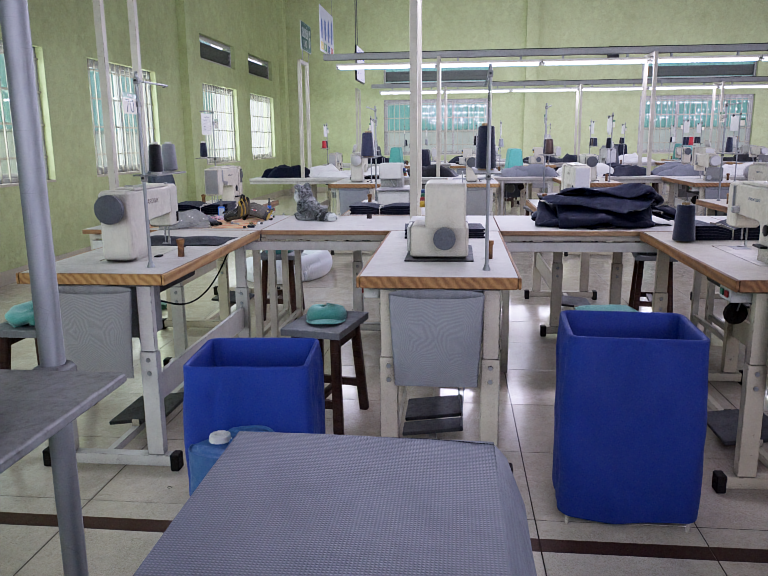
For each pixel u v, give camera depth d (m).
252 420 2.222
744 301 2.293
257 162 13.605
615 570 1.971
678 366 2.029
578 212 3.559
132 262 2.661
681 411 2.049
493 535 0.250
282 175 8.584
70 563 0.389
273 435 0.338
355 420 3.043
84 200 7.293
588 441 2.109
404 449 0.322
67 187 6.971
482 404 2.414
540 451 2.723
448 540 0.248
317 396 2.386
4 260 6.011
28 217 0.350
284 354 2.519
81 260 2.718
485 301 2.343
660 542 2.104
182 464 2.614
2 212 5.977
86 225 7.338
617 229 3.463
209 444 2.069
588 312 2.366
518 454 2.700
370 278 2.337
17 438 0.278
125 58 8.157
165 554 0.242
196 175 10.100
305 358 2.519
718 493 2.389
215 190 4.701
